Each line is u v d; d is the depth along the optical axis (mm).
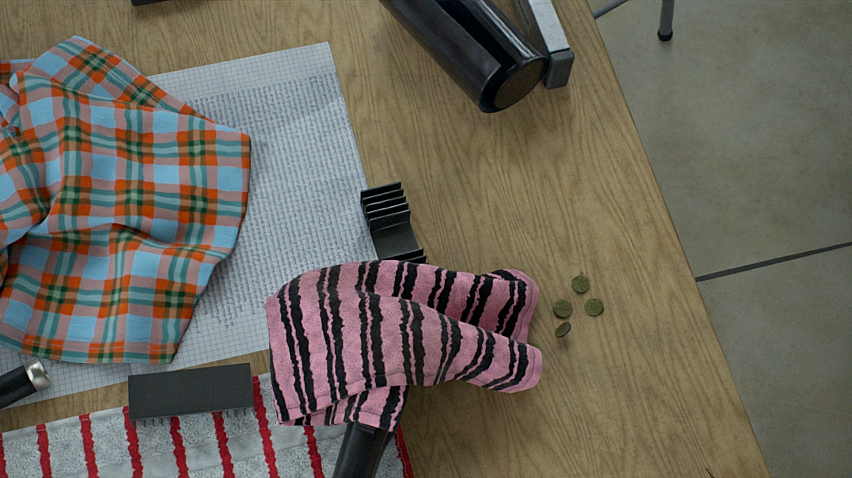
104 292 1030
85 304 1027
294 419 971
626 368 1027
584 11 1182
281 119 1117
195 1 1169
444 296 1013
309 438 986
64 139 1040
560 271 1063
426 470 983
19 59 1111
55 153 1049
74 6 1161
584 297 1053
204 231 1059
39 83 1058
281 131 1111
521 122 1126
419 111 1127
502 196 1092
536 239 1075
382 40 1159
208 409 967
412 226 1076
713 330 1047
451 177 1098
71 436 979
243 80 1133
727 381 1026
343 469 909
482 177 1100
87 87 1106
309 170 1095
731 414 1013
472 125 1122
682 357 1033
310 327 968
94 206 1031
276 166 1096
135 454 975
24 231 1018
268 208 1077
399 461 981
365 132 1115
